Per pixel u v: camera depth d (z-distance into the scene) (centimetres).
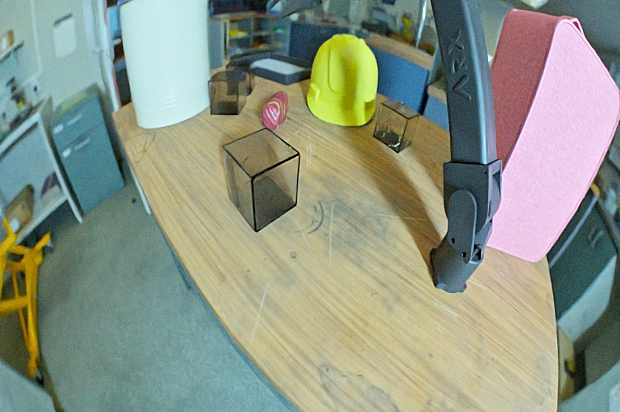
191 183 33.8
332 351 20.8
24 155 74.1
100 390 59.6
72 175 101.5
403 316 23.9
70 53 88.3
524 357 19.4
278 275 25.8
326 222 32.2
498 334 22.2
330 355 20.5
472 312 24.5
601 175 105.2
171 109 44.2
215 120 48.7
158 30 32.8
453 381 18.7
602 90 10.6
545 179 22.5
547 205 24.4
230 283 24.1
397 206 36.6
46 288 74.9
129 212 134.0
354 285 26.1
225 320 21.3
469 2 15.3
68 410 43.1
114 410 57.3
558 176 21.1
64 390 47.9
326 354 20.6
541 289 27.3
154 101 41.1
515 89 22.1
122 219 128.7
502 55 24.9
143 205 140.7
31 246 85.3
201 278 23.8
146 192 31.1
